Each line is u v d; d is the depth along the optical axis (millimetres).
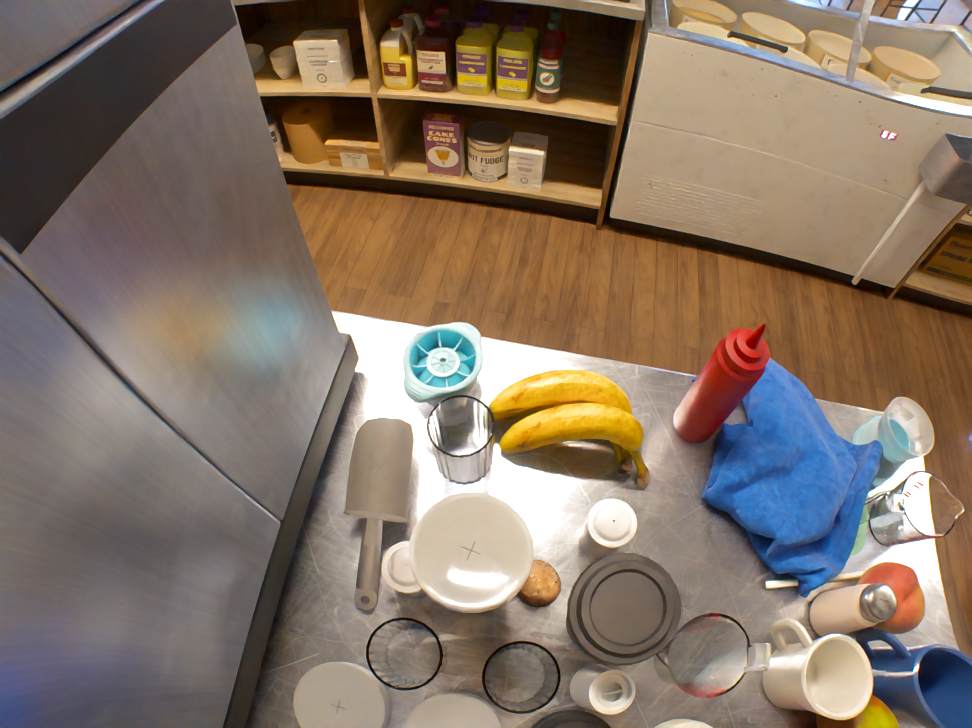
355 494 566
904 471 595
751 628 507
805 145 1463
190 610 336
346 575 542
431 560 395
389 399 651
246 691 431
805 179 1571
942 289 1811
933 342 1812
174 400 304
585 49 1891
